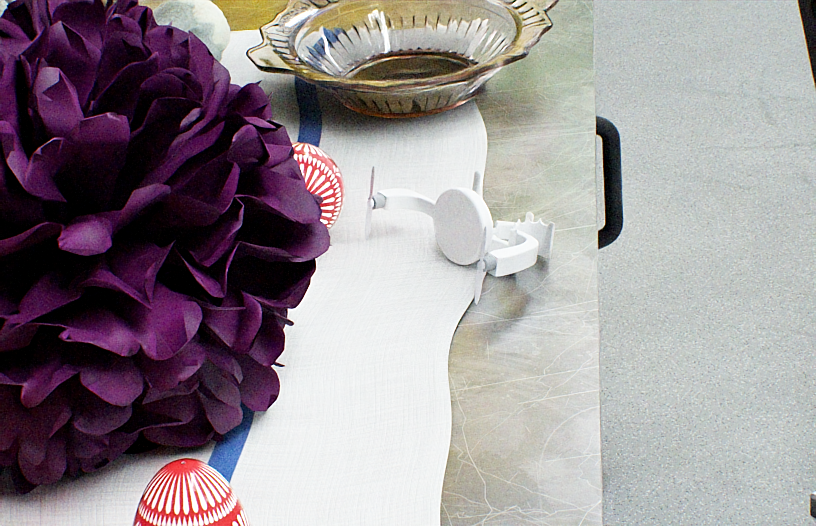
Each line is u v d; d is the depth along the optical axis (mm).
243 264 1203
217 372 1164
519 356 1245
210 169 1145
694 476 2718
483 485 1144
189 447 1192
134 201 1094
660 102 3583
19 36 1174
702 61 3699
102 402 1124
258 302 1206
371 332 1276
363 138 1484
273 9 1679
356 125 1501
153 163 1174
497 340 1260
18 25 1191
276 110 1530
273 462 1174
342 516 1128
